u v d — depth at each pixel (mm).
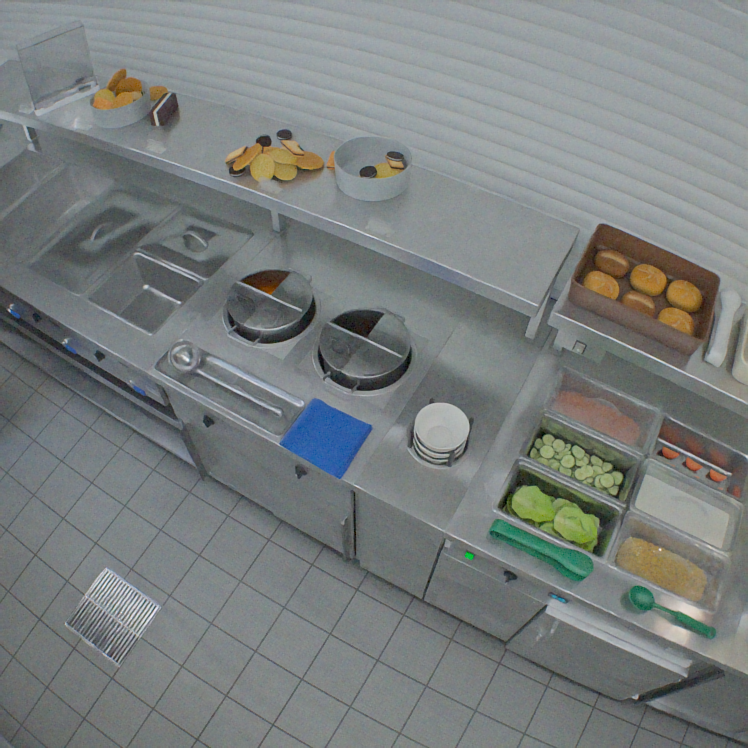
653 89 1293
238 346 1815
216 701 2048
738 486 1666
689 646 1374
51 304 1880
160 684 2063
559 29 1294
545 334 1897
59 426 2637
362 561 2154
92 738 1915
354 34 1570
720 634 1389
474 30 1402
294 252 2043
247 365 1778
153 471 2547
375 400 1733
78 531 2370
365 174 1564
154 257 2006
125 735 1939
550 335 1896
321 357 1892
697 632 1394
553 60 1366
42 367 2599
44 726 1911
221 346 1812
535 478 1658
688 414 1759
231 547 2386
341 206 1541
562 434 1753
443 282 1996
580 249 1772
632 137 1420
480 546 1511
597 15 1218
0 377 2767
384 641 2215
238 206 2166
